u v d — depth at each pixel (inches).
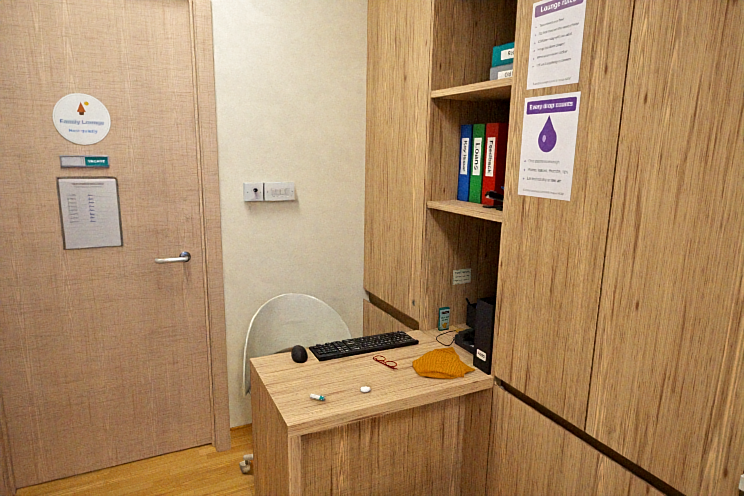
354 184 100.27
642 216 46.36
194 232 90.95
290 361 71.88
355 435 66.69
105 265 85.37
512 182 61.87
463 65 78.78
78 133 79.84
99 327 86.81
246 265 93.45
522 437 63.65
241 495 85.62
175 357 93.72
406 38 82.30
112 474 90.48
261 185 90.43
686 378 43.70
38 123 77.34
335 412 58.17
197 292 93.26
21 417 84.03
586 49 50.60
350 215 101.19
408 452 71.46
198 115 85.48
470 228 85.63
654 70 44.29
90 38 78.26
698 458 43.25
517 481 65.16
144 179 85.55
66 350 85.17
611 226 49.46
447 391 64.76
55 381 85.32
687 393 43.72
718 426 41.53
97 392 88.70
